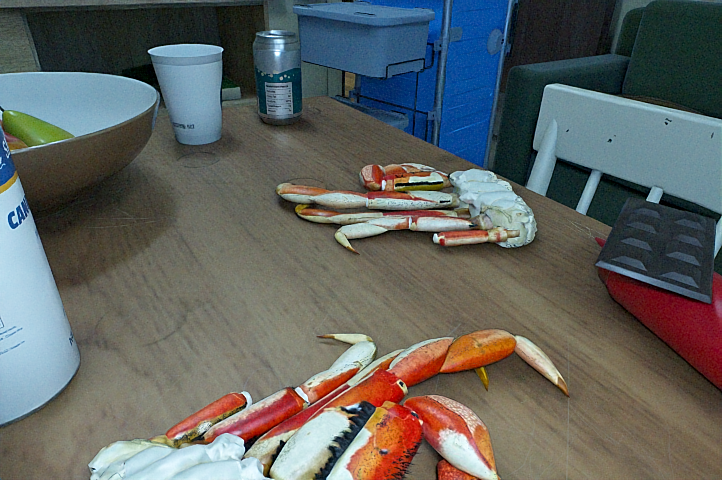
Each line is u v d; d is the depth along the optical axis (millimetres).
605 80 2074
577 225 485
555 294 385
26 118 470
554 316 362
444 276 403
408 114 1743
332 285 389
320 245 441
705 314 295
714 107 1841
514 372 312
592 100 571
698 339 294
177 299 369
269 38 674
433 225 444
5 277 242
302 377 305
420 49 1488
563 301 378
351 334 328
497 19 1708
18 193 248
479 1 1592
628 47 2175
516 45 2737
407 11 1518
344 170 591
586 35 2401
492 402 291
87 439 263
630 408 290
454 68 1627
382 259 423
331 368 297
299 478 222
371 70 1413
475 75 1736
